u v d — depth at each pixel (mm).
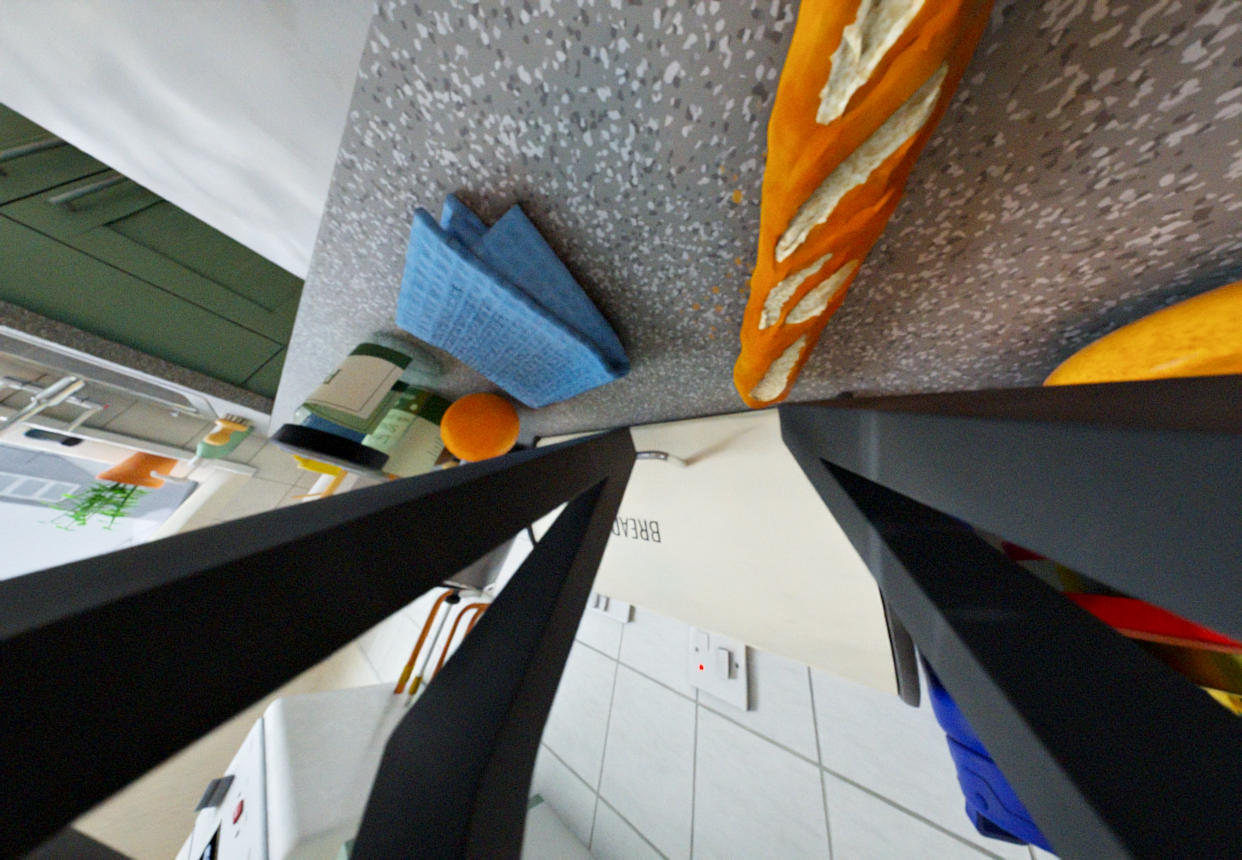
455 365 273
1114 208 91
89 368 732
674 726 395
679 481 244
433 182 127
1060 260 106
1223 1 61
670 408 262
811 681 344
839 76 65
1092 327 125
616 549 285
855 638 178
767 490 201
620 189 115
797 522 188
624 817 375
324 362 331
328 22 150
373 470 224
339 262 183
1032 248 105
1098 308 118
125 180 583
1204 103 72
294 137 203
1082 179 87
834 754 307
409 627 875
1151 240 96
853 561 169
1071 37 68
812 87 67
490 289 147
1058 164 86
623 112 95
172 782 800
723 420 241
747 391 174
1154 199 88
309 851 336
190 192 264
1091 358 115
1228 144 76
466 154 115
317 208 251
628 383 239
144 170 253
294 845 333
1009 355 145
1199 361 92
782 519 193
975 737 211
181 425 904
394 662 827
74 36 178
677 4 75
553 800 430
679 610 270
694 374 210
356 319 237
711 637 417
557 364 201
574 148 106
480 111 102
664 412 271
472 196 129
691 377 214
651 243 131
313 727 499
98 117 219
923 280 122
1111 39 67
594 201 121
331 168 218
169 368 588
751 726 353
